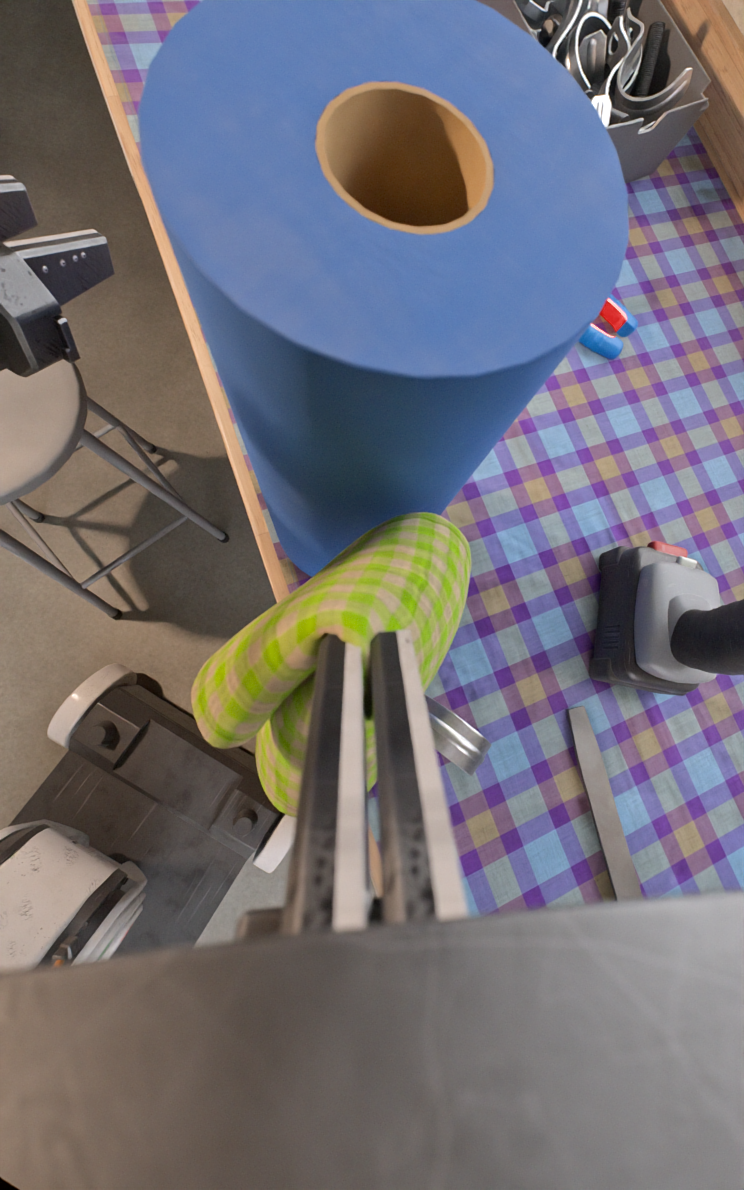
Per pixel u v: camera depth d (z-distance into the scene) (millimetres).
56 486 1195
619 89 457
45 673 1102
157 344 1325
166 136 99
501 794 356
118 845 915
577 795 367
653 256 505
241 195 99
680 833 375
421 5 121
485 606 386
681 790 383
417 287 103
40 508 1177
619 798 372
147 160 97
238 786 941
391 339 99
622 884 347
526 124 119
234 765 969
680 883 367
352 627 94
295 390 111
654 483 443
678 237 517
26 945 458
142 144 98
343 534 221
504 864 346
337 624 95
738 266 524
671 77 484
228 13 109
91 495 1205
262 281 96
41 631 1119
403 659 87
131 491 1226
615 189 120
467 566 185
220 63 105
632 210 514
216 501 1261
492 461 416
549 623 393
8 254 194
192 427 1292
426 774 61
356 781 60
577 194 117
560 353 111
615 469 438
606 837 354
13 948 450
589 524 420
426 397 106
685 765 388
